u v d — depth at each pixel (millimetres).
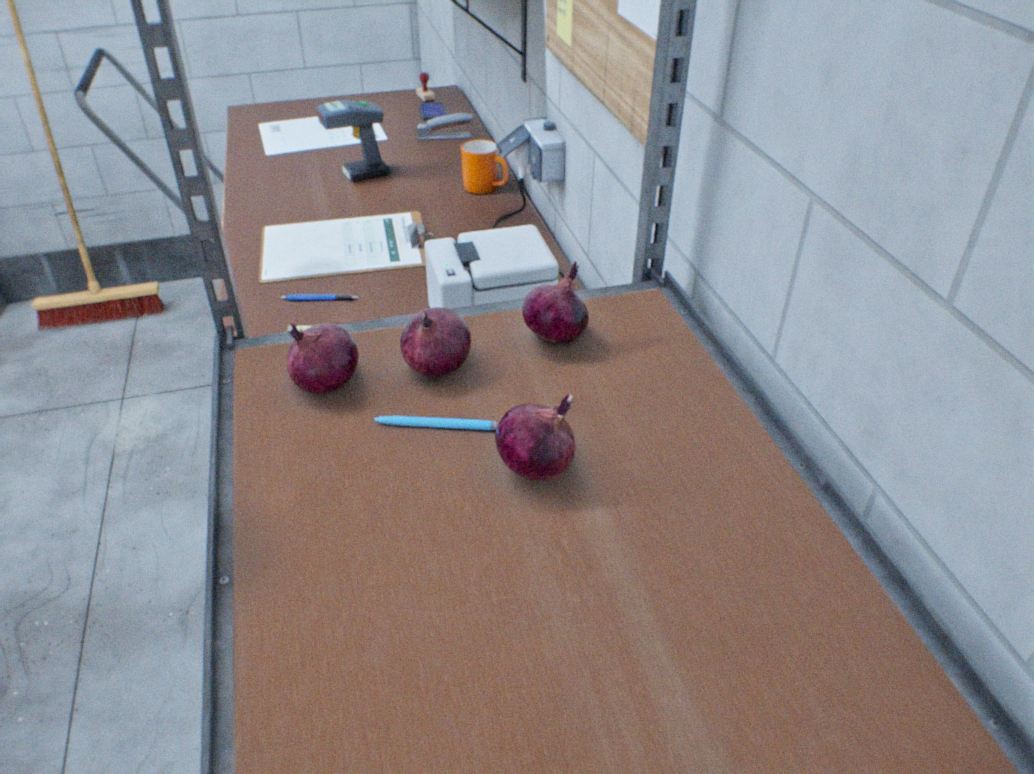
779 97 807
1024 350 563
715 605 654
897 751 557
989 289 586
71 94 2800
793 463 781
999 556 616
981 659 651
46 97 2784
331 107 1753
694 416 836
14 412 2677
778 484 760
